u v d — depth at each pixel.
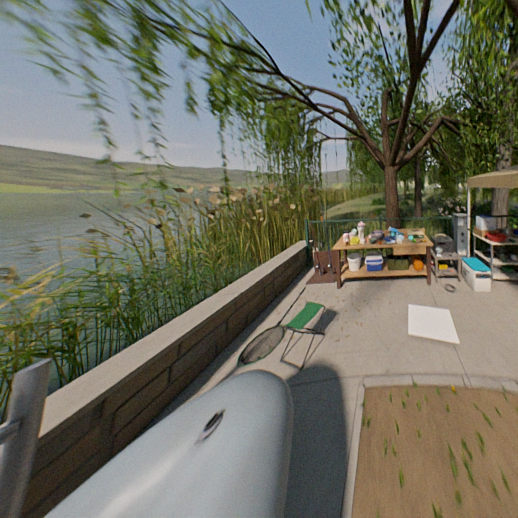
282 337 2.005
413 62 2.911
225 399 0.991
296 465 1.251
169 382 1.643
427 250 2.769
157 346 1.575
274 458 0.853
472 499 1.144
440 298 2.502
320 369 1.674
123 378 1.408
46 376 1.128
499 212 5.116
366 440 1.290
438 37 2.734
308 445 1.304
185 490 0.835
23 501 1.271
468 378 1.579
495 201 5.189
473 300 2.467
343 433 1.324
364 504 1.129
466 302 2.425
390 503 1.127
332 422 1.372
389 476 1.185
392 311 2.274
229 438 0.882
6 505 1.146
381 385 1.527
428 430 1.319
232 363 1.852
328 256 2.997
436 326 1.967
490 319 2.160
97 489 0.876
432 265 3.233
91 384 1.418
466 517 1.108
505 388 1.544
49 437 1.254
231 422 0.919
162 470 0.880
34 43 1.934
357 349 1.811
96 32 1.952
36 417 1.135
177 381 1.680
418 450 1.253
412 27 2.531
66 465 1.342
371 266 2.926
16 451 1.125
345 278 3.104
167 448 0.910
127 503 0.850
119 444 1.487
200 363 1.809
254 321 2.301
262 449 0.853
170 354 1.602
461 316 2.187
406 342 1.859
